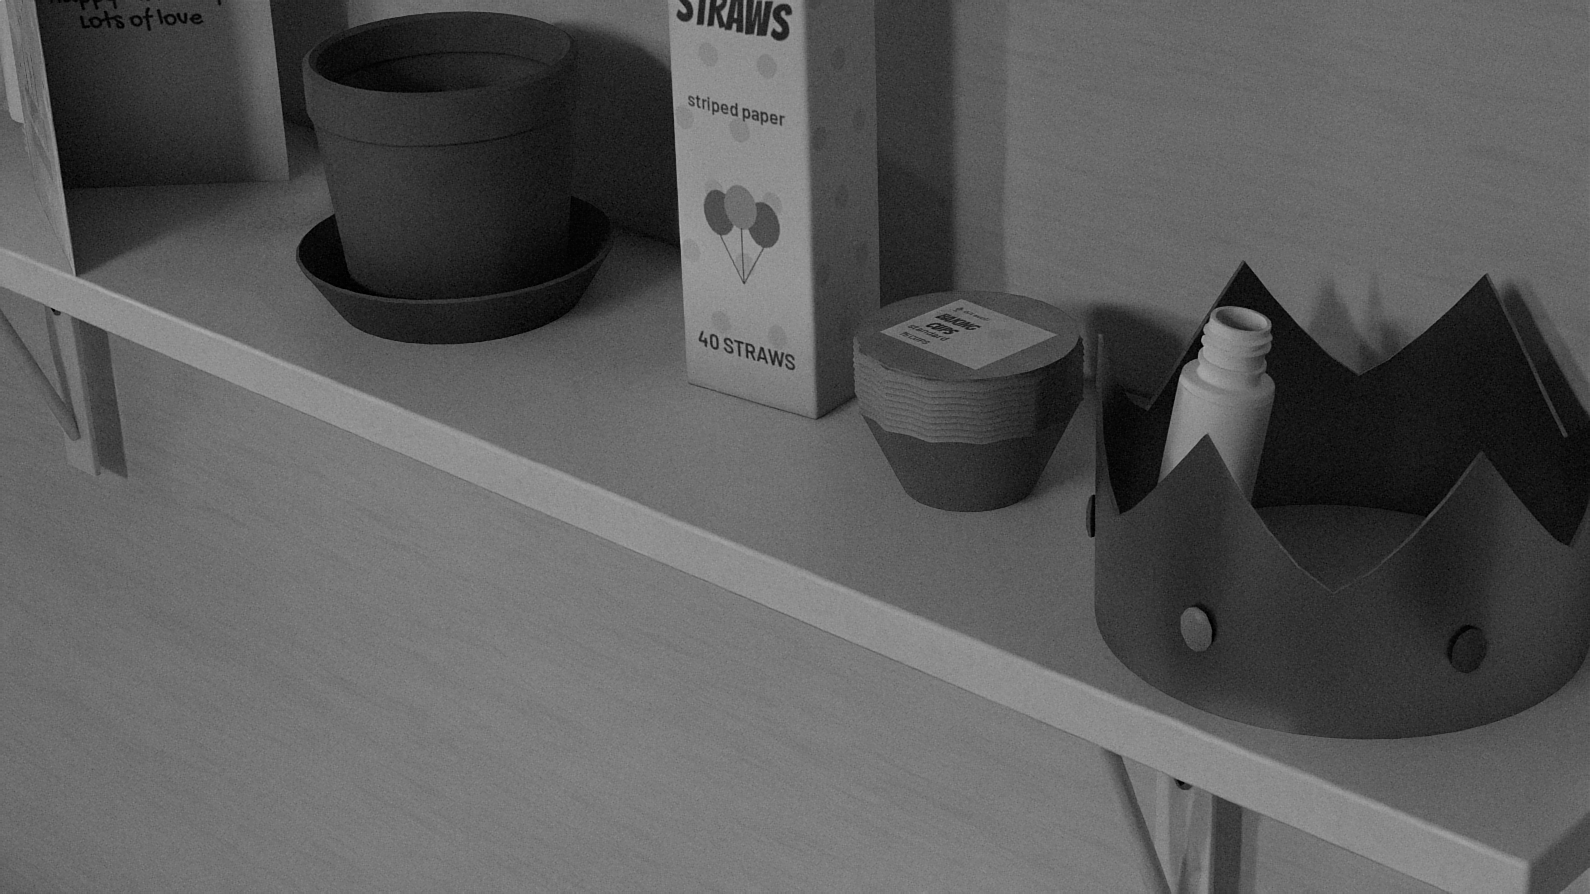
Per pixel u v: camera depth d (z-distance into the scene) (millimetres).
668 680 1245
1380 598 779
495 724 1346
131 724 1588
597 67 1140
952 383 895
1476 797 770
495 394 1021
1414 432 906
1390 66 890
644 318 1078
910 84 1029
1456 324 885
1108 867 1098
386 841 1448
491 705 1343
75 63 1198
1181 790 1026
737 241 983
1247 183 942
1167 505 798
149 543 1507
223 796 1546
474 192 1039
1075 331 923
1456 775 780
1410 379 900
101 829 1655
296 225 1176
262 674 1475
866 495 941
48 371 1517
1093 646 849
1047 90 987
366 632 1395
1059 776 1099
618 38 1126
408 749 1405
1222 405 829
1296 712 799
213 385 1412
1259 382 837
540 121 1039
